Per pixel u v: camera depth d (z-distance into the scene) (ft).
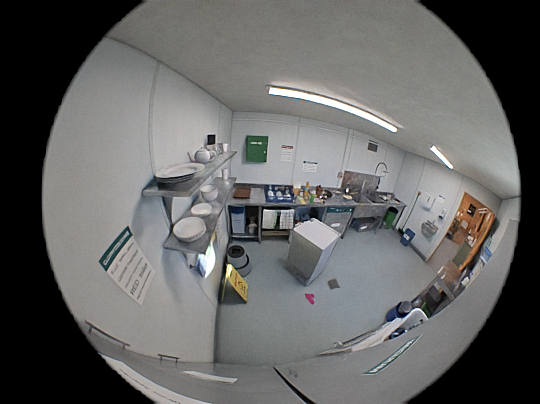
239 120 6.829
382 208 8.665
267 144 7.262
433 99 0.843
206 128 3.555
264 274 6.308
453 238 8.235
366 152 8.747
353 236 9.666
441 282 2.169
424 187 7.315
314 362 1.530
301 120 7.310
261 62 1.551
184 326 1.607
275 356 2.669
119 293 0.521
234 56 1.287
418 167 7.821
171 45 0.560
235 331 3.432
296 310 4.634
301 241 5.393
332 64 1.346
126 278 0.737
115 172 0.759
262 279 6.017
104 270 0.430
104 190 0.604
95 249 0.384
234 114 6.617
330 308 4.670
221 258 5.893
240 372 1.044
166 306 1.359
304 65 1.560
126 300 0.581
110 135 0.558
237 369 1.292
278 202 7.313
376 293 5.055
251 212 9.622
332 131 7.814
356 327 3.577
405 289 4.759
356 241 9.125
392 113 2.485
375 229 10.636
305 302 5.012
